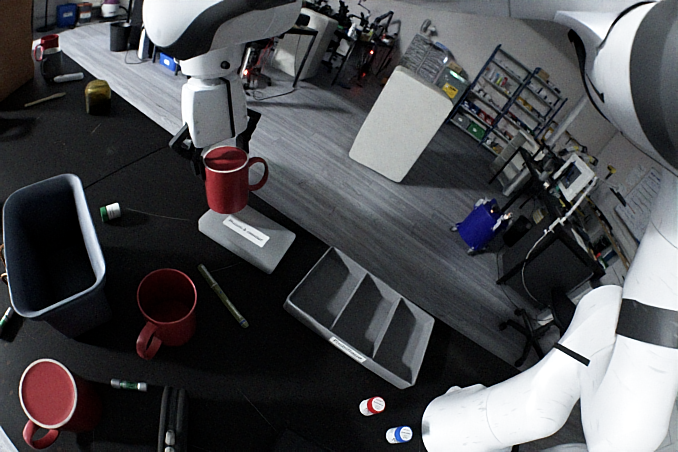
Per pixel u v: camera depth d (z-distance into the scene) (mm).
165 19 168
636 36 75
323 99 3209
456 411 389
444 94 2073
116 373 286
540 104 4456
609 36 108
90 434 212
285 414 361
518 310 1989
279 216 626
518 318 2008
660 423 114
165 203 511
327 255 602
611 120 150
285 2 162
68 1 2031
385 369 444
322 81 3692
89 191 436
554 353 293
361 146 2368
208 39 197
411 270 1840
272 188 1796
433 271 1931
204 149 1764
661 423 113
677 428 733
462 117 4918
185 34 181
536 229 2156
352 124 3029
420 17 4509
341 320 514
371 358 458
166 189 534
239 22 211
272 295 492
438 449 379
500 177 4189
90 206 419
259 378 384
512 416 293
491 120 4918
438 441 383
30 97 476
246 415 337
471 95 4982
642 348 152
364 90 4213
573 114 2831
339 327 502
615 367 176
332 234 1752
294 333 461
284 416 359
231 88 371
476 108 4924
